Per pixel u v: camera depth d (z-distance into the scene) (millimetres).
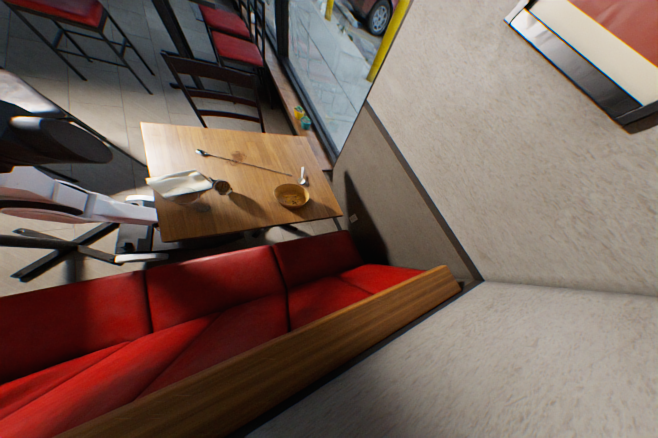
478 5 327
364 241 1107
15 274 744
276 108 1844
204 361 289
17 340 461
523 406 164
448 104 426
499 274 449
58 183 490
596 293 306
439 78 425
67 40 1296
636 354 185
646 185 240
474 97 377
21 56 1136
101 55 1348
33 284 776
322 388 249
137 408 194
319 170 762
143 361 336
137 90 1340
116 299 559
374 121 673
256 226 559
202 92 768
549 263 356
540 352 217
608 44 228
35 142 295
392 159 654
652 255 253
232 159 625
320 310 395
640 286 271
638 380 161
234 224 536
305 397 240
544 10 261
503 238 415
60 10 908
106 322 530
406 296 387
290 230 1338
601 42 231
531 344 232
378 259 1017
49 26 1288
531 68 296
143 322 565
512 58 311
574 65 249
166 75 1496
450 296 435
